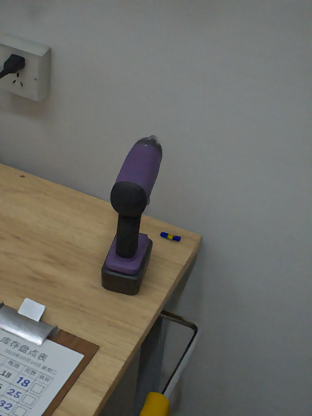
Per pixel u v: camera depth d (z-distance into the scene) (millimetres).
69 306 1485
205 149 1577
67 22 1552
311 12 1378
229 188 1599
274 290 1676
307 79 1436
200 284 1737
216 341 1796
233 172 1579
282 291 1670
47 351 1402
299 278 1640
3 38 1595
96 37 1545
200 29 1463
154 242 1620
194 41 1478
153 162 1458
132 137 1622
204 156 1585
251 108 1501
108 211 1670
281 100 1473
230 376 1830
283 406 1817
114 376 1387
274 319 1711
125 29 1516
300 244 1602
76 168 1708
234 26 1438
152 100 1567
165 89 1546
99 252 1587
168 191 1653
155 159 1466
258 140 1527
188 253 1607
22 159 1747
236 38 1447
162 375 1903
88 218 1650
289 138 1503
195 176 1614
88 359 1401
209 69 1494
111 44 1541
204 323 1784
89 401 1348
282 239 1611
